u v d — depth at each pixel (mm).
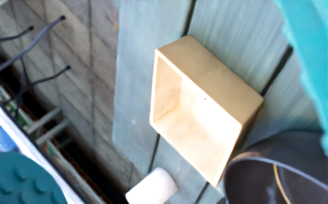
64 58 3806
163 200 1146
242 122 639
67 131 5251
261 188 770
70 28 3314
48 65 4265
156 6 737
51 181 90
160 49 687
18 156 87
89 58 3387
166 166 1138
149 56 857
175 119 870
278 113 665
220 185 965
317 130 622
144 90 965
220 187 971
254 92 670
